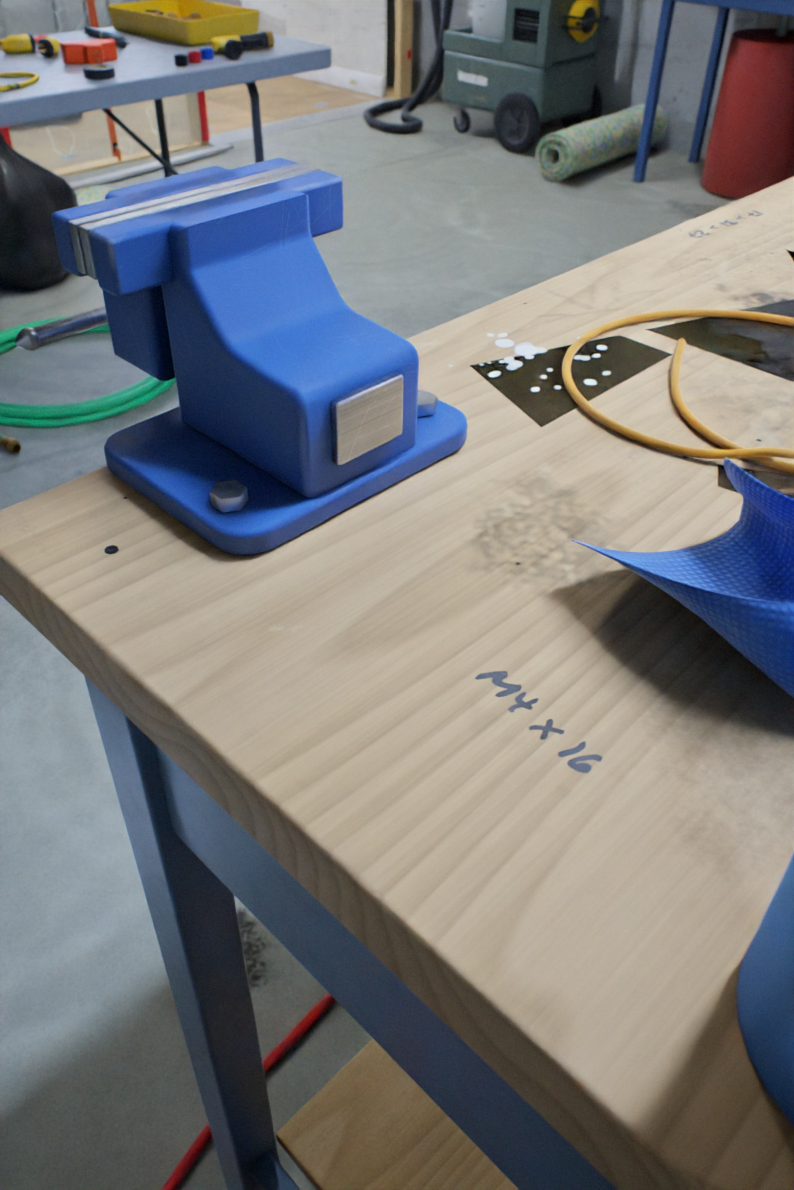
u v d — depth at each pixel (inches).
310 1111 35.51
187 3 100.43
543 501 18.95
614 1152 10.29
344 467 18.19
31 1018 46.43
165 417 20.34
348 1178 33.77
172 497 17.99
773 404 22.21
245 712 14.39
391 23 203.44
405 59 194.88
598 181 156.23
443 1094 16.46
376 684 14.89
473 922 11.68
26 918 50.65
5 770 58.51
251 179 19.18
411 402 18.73
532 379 23.11
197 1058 29.86
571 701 14.63
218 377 18.12
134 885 52.27
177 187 18.69
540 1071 10.71
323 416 17.10
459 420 20.35
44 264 115.53
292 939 18.68
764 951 10.09
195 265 17.38
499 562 17.37
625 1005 10.87
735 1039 10.58
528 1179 15.38
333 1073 44.51
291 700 14.60
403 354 18.05
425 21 196.97
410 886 12.06
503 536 18.01
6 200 111.03
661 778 13.47
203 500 17.87
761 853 12.50
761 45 135.06
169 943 25.22
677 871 12.27
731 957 11.34
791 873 9.59
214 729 14.12
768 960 9.89
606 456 20.32
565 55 161.34
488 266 125.81
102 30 91.74
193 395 19.14
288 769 13.54
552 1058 10.43
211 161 163.44
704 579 16.84
